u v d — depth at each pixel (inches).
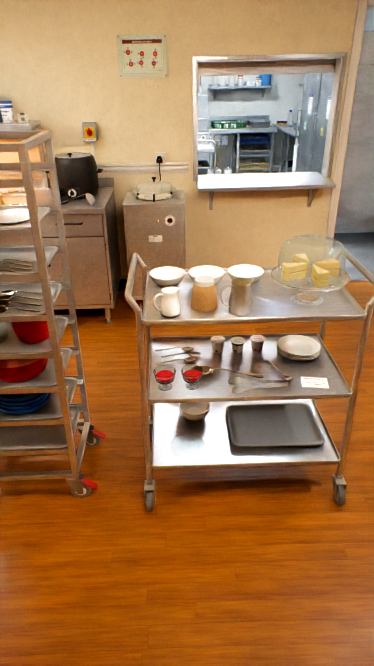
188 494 85.57
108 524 80.23
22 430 86.43
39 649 63.46
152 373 80.23
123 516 81.60
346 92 140.36
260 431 86.87
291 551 75.31
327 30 134.03
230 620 66.17
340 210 202.71
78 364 88.05
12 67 135.91
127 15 131.01
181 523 80.14
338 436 98.58
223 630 65.04
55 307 140.10
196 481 88.24
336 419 103.37
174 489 86.63
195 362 83.08
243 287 67.14
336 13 132.32
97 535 78.39
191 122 143.61
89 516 81.75
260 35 134.02
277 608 67.54
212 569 72.78
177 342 89.40
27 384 77.02
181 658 62.13
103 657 62.42
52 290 78.70
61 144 145.45
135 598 69.06
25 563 74.30
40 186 149.27
